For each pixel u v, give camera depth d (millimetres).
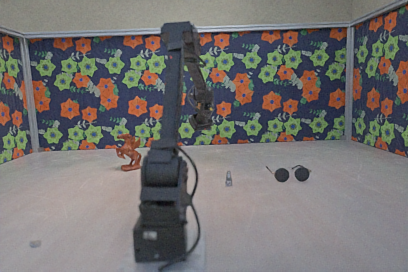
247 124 1745
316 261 540
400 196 837
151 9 1740
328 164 1212
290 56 1699
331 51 1699
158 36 1671
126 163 1365
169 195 544
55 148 1743
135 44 1675
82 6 1729
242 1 1746
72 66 1684
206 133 1747
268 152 1487
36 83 1693
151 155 581
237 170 1175
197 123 1300
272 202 829
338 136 1764
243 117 1739
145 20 1747
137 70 1693
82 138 1738
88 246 625
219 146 1698
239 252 580
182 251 537
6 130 1494
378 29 1439
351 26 1661
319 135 1761
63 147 1743
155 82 1704
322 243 601
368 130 1558
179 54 683
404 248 571
